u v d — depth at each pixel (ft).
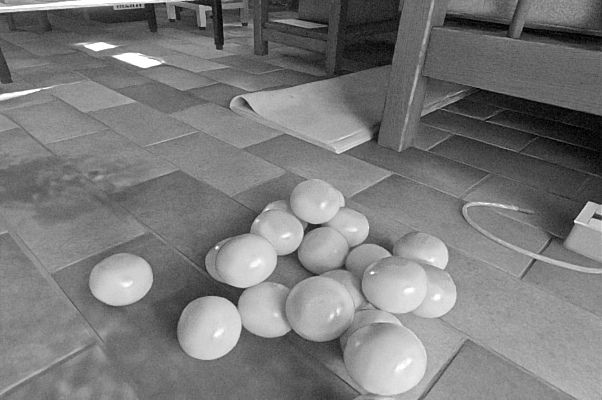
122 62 5.110
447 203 2.455
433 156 3.016
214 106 3.809
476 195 2.546
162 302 1.709
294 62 5.379
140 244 2.033
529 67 2.263
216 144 3.081
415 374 1.121
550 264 1.993
